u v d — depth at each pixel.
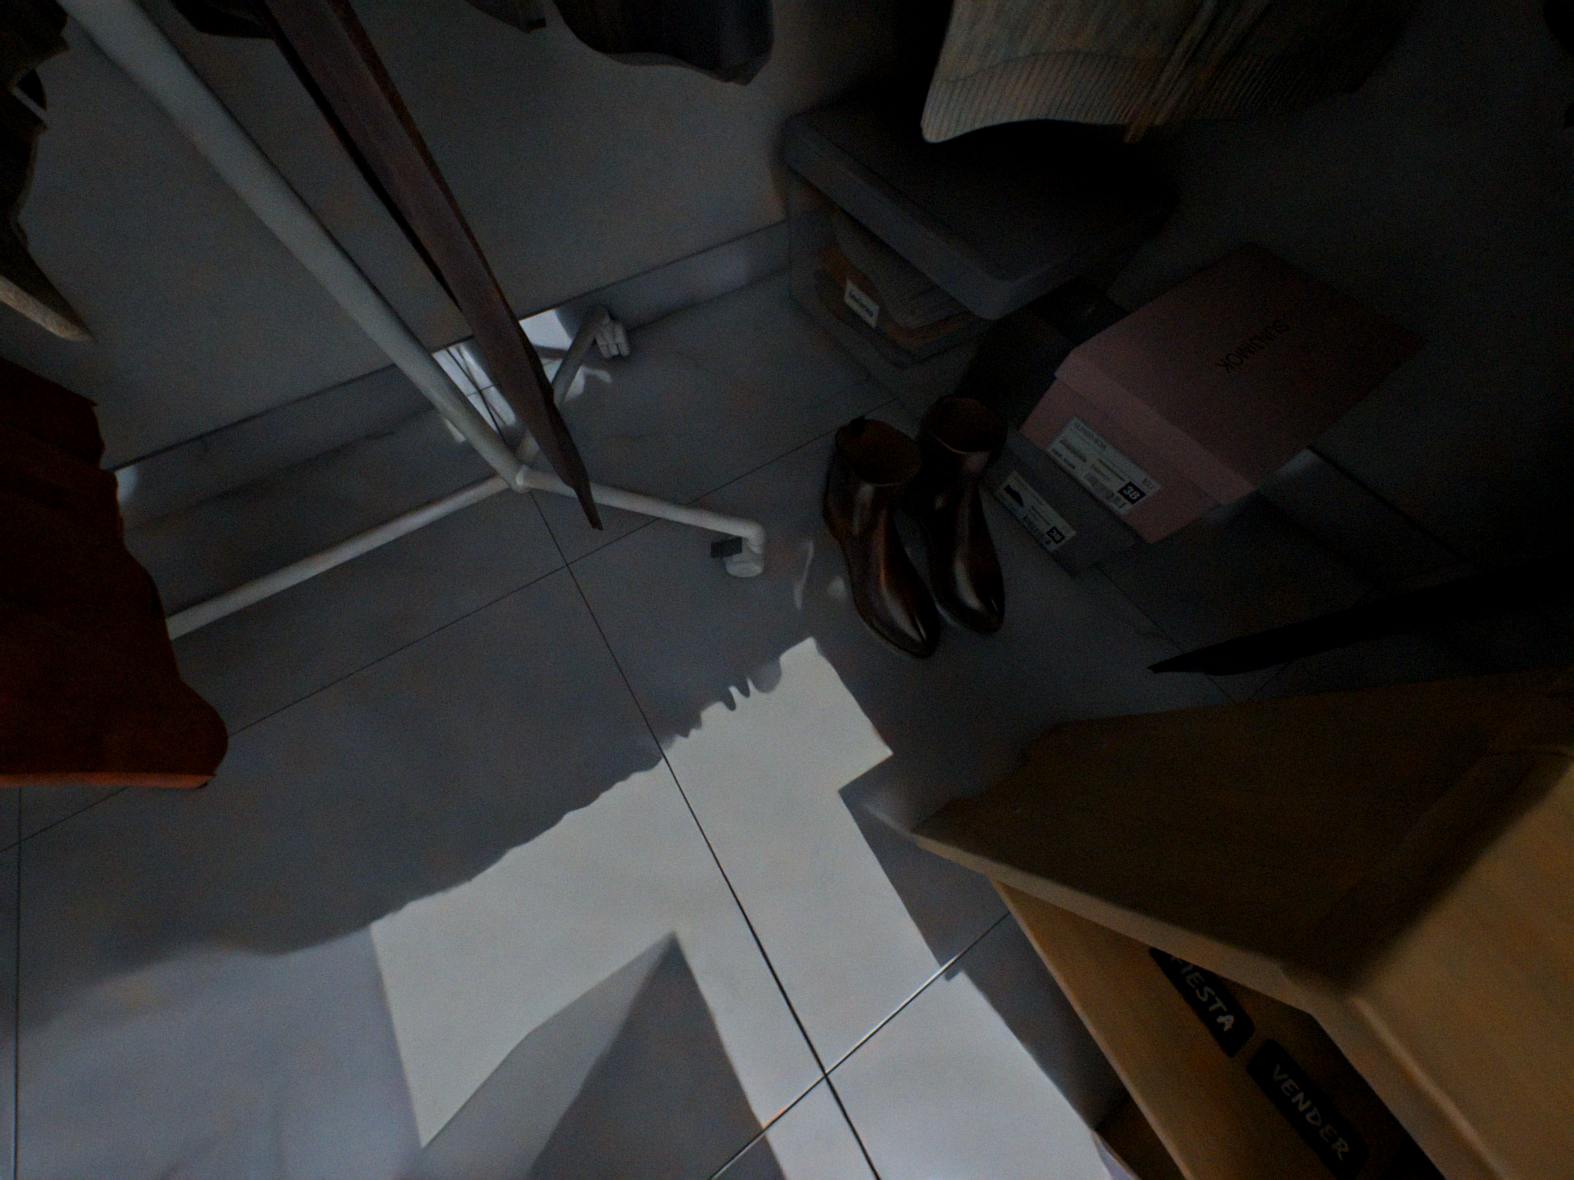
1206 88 0.372
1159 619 0.578
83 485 0.408
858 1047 0.410
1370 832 0.165
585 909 0.449
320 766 0.498
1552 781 0.118
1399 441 0.527
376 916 0.445
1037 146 0.580
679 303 0.785
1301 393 0.427
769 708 0.529
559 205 0.592
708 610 0.576
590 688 0.535
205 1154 0.379
